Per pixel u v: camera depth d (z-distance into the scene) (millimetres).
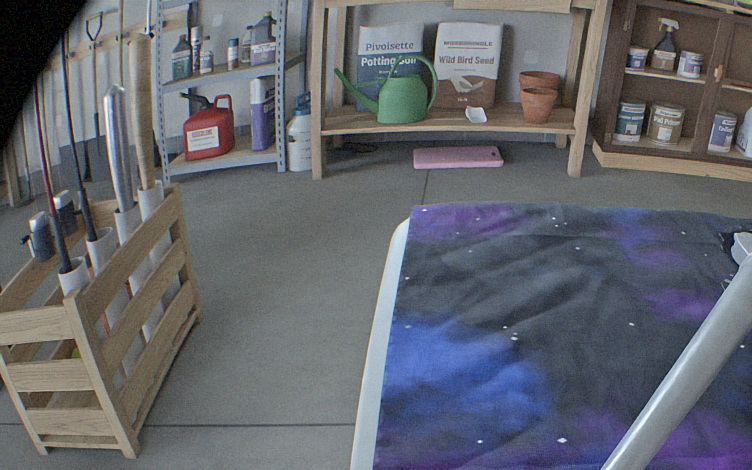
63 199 724
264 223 1842
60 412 831
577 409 218
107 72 1814
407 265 281
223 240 1719
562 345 247
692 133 2873
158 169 2158
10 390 747
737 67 2661
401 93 2103
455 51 2266
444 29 2187
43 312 691
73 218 767
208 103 2001
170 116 2154
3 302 704
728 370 252
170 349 1188
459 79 2358
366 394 208
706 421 224
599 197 2336
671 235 349
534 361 236
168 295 1196
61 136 1893
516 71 2580
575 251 315
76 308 719
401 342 233
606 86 2476
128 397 940
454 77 2346
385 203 2054
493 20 2376
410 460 184
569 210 348
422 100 2179
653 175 2662
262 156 2155
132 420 955
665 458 203
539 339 248
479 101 2445
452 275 279
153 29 1701
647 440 158
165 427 1054
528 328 253
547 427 208
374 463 181
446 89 2378
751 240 332
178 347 1211
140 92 854
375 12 2194
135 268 949
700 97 2745
